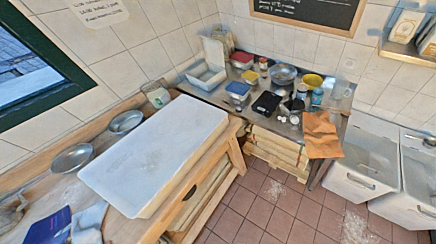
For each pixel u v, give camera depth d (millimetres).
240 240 1320
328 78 1400
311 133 1041
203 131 886
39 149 786
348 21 1050
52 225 660
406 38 863
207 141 886
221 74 1335
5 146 695
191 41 1331
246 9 1339
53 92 766
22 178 749
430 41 755
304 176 1576
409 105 1256
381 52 840
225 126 1008
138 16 958
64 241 607
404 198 1053
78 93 841
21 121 710
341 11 1030
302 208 1491
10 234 641
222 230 1360
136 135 854
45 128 780
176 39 1212
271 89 1329
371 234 1376
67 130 852
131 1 906
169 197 749
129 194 664
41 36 683
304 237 1347
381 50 834
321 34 1198
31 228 641
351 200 1489
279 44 1420
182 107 1001
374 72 1209
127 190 673
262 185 1615
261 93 1291
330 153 948
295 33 1285
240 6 1345
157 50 1118
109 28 863
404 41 875
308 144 984
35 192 744
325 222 1423
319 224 1411
